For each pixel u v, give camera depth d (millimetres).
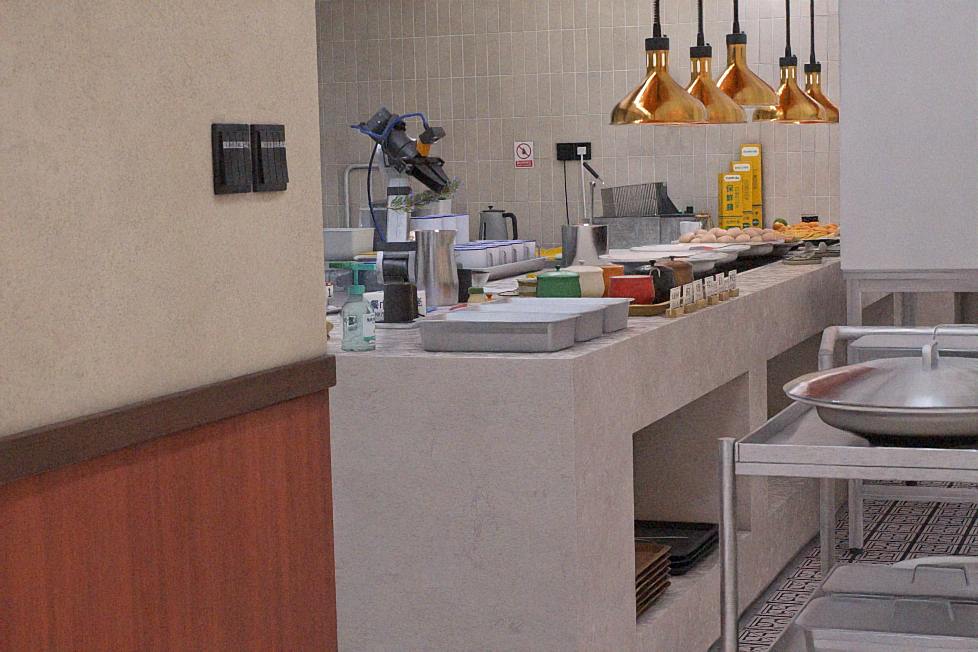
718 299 4805
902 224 5729
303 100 2474
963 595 2640
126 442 2035
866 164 5750
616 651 3885
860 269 5798
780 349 5481
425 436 3711
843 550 5962
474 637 3716
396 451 3736
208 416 2208
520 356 3649
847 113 5756
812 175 8784
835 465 2421
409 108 9464
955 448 2511
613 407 3852
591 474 3710
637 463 5218
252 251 2340
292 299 2447
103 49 2012
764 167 8859
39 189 1900
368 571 3784
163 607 2140
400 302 4346
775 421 2692
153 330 2114
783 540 5543
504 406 3646
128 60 2060
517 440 3643
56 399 1932
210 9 2234
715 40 8882
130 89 2064
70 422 1934
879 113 5721
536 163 9255
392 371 3722
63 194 1941
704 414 5137
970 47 5606
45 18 1908
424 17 9387
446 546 3718
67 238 1949
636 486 5226
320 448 2530
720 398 5117
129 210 2064
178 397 2141
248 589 2336
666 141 9015
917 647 2449
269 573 2390
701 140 8953
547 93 9200
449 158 9414
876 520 6426
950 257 5687
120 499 2051
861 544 5890
